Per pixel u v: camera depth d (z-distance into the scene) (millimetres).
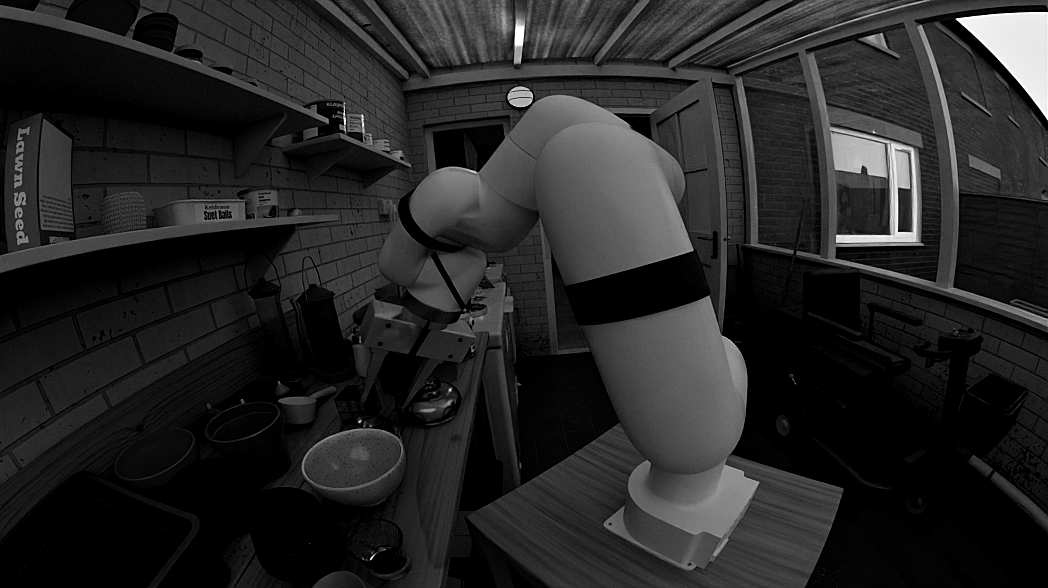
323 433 541
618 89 2264
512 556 338
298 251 1043
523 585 884
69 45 119
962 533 383
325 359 728
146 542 188
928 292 959
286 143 950
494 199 326
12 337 175
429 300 410
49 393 228
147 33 263
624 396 206
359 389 591
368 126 1641
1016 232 1360
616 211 176
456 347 473
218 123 618
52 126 162
